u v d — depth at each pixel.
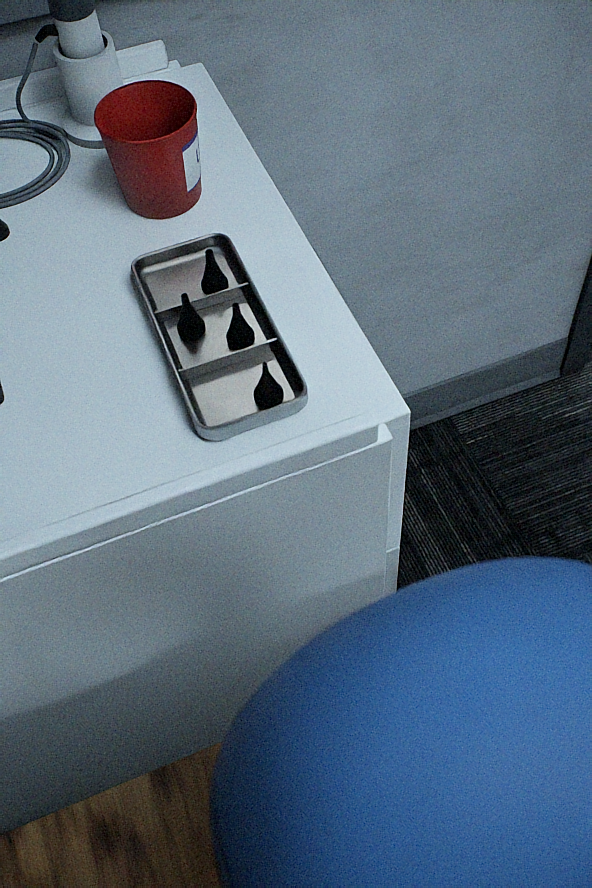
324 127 1.043
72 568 0.528
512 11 1.021
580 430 1.591
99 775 0.802
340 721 0.253
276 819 0.257
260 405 0.566
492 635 0.257
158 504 0.511
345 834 0.240
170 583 0.586
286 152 1.050
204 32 0.900
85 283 0.646
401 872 0.233
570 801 0.232
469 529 1.487
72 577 0.536
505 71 1.082
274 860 0.256
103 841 0.539
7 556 0.495
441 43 1.017
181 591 0.600
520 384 1.642
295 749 0.258
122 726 0.737
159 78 0.790
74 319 0.626
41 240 0.675
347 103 1.030
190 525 0.541
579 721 0.240
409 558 1.461
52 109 0.772
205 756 0.565
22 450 0.562
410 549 1.471
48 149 0.734
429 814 0.233
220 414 0.567
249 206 0.686
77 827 0.544
